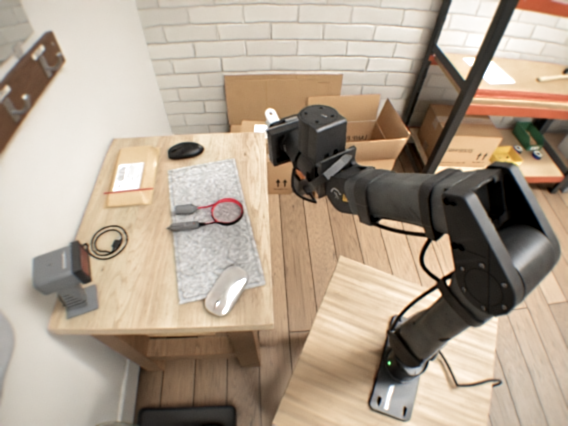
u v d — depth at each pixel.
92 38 0.859
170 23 1.250
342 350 0.602
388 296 0.671
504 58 1.424
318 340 0.613
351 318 0.641
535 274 0.262
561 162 1.695
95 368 0.824
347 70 1.492
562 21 1.301
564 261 1.429
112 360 0.927
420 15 1.293
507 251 0.267
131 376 1.023
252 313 0.661
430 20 1.311
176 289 0.685
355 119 1.604
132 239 0.755
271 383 1.096
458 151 1.501
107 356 0.899
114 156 0.922
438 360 0.593
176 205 0.816
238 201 0.814
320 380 0.569
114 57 1.009
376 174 0.419
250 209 0.822
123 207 0.811
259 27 1.301
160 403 1.037
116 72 1.028
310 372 0.577
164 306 0.661
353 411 0.538
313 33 1.339
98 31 0.891
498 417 1.031
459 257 0.291
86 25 0.820
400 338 0.485
